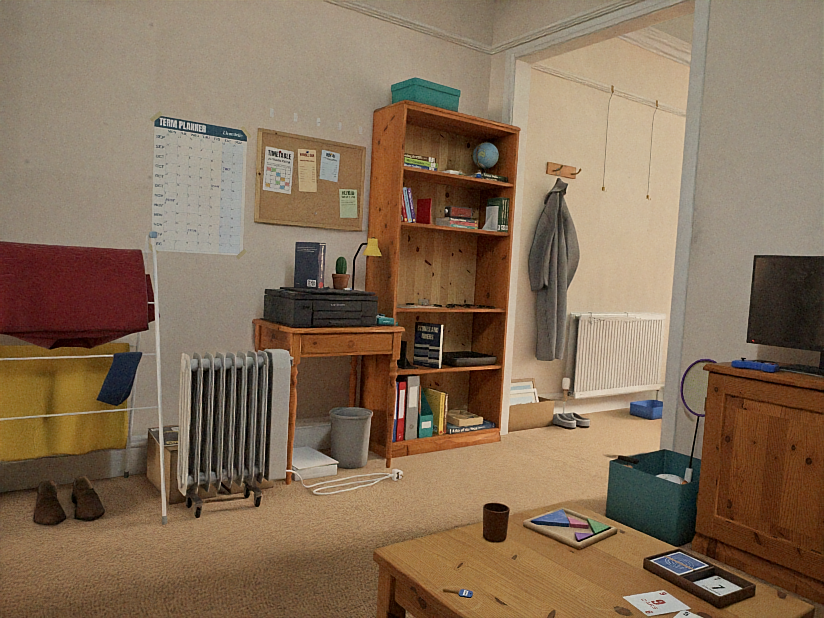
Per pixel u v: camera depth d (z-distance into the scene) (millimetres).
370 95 3396
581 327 4349
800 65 2430
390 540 2294
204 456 2449
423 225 3292
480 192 3858
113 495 2577
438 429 3492
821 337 2180
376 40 3389
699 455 2752
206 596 1848
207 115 2912
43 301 2225
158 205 2820
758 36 2559
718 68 2694
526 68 3735
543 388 4372
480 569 1146
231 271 3038
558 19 3423
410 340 3648
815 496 2005
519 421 3996
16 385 2355
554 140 4232
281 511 2506
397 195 3193
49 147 2563
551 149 4222
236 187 3016
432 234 3676
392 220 3228
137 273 2410
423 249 3647
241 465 2497
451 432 3530
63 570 1953
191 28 2840
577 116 4341
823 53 2365
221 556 2101
